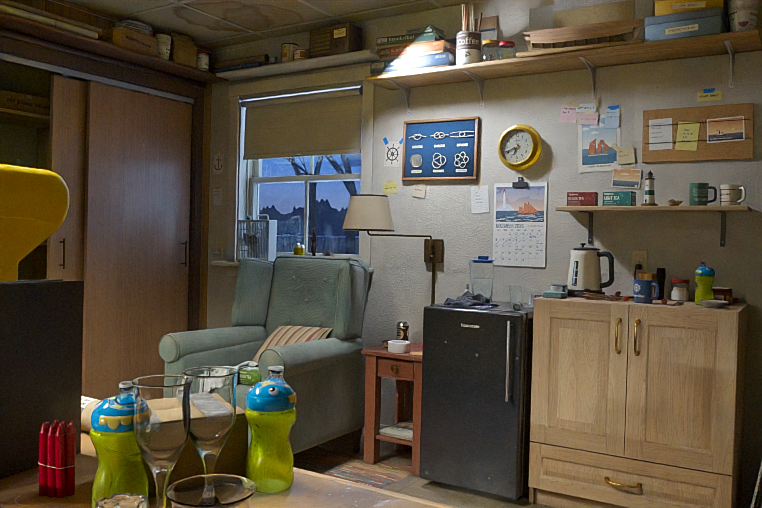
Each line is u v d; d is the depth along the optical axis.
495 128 3.569
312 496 0.989
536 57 3.173
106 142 4.000
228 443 1.019
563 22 3.337
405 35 3.577
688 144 3.066
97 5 3.805
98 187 3.964
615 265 3.246
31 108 3.960
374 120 3.963
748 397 2.945
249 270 3.864
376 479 3.261
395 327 3.887
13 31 3.462
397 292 3.880
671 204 3.000
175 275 4.464
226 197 4.581
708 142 3.022
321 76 4.139
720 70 3.005
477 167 3.617
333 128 4.139
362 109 3.987
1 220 1.716
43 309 1.077
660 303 2.838
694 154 3.054
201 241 4.618
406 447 3.757
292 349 3.123
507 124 3.534
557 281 3.395
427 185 3.780
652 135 3.148
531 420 2.981
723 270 2.999
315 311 3.778
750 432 2.940
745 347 2.864
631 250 3.208
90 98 3.902
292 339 3.618
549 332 2.942
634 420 2.752
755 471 2.928
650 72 3.162
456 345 3.088
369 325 3.979
